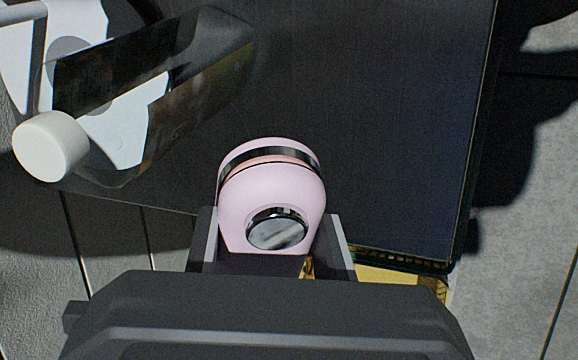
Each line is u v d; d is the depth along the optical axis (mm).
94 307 139
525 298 1344
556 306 1324
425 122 378
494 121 1148
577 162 1131
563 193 1175
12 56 461
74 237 683
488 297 1381
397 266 1022
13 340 601
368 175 416
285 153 182
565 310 1321
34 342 635
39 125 229
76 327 138
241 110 426
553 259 1263
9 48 458
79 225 684
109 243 754
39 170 241
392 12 348
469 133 371
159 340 125
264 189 174
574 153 1123
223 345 126
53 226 637
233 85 369
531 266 1292
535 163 1163
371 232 442
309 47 380
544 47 1042
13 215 573
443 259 430
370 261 1038
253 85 411
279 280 146
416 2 340
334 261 176
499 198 1233
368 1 350
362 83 380
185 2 396
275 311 135
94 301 143
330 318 135
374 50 365
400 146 394
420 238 428
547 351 1402
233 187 178
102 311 133
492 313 1402
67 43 433
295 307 137
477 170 1129
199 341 126
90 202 699
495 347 1455
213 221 193
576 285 1276
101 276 747
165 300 134
